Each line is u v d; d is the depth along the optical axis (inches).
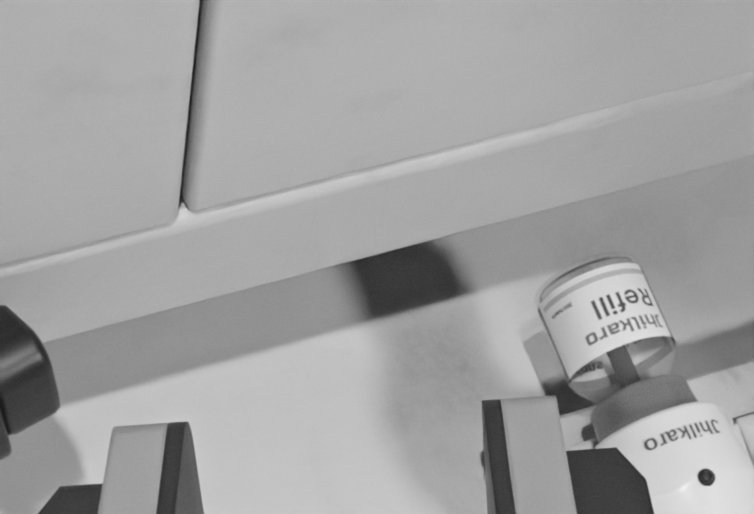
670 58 21.98
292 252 22.99
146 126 19.12
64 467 27.29
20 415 20.88
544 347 29.16
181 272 22.40
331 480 27.74
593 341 25.37
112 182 19.89
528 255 29.83
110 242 21.20
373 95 20.28
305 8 18.26
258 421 28.00
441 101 20.94
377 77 19.96
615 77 21.92
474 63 20.43
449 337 29.02
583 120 22.72
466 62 20.35
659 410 24.92
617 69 21.75
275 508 27.44
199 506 7.21
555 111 22.16
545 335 29.25
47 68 17.55
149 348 28.28
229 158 20.40
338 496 27.65
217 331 28.55
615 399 25.15
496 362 28.94
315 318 28.86
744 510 24.37
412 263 29.50
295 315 28.84
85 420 27.65
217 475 27.54
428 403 28.49
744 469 24.60
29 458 27.28
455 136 21.83
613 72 21.79
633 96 22.53
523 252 29.84
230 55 18.54
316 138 20.69
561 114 22.29
